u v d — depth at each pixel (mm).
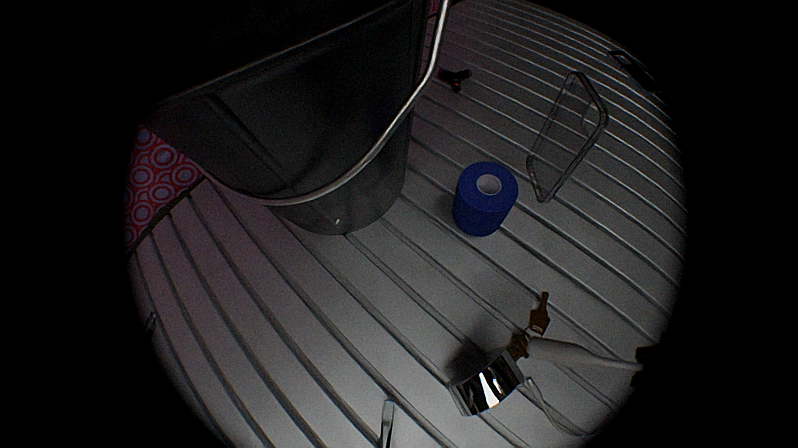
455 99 464
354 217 309
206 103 111
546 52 528
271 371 278
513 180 292
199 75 250
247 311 311
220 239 362
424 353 279
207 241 362
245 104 121
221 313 315
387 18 126
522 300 298
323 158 186
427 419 249
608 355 270
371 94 163
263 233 362
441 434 250
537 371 262
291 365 280
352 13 292
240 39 279
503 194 283
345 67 132
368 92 159
